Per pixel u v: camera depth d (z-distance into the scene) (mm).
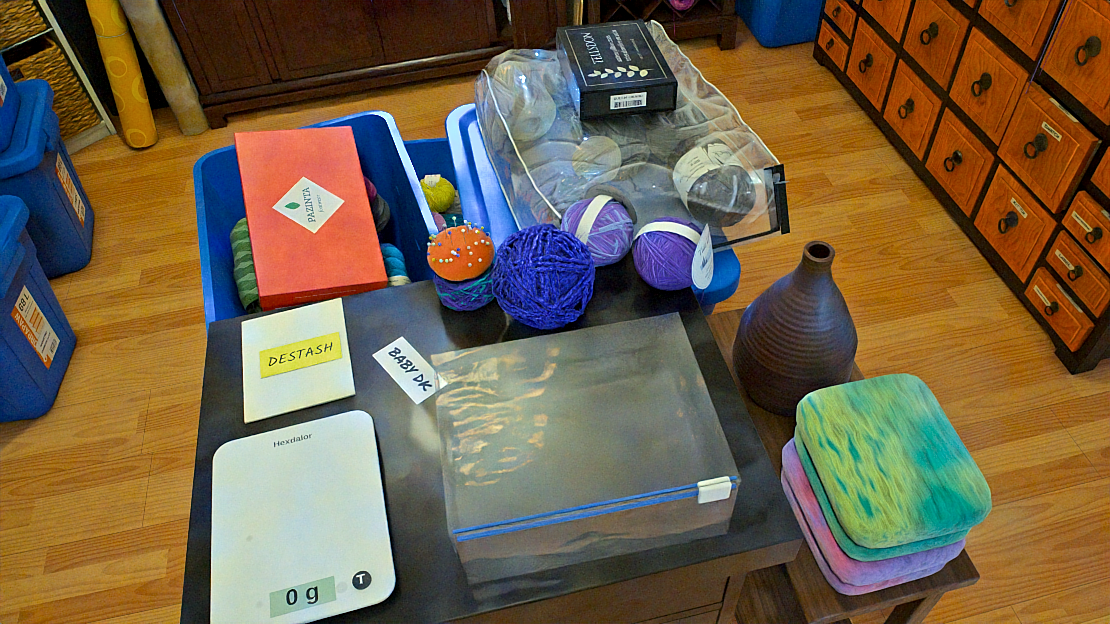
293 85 2599
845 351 966
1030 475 1653
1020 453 1689
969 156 2017
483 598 733
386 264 1474
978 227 2044
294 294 1249
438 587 742
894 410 866
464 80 2765
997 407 1769
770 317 963
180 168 2518
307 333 957
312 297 1274
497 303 978
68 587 1597
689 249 920
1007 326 1920
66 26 2491
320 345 943
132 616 1551
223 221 1509
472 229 940
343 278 1279
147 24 2340
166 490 1738
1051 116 1688
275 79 2607
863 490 807
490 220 1341
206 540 786
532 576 745
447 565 756
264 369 923
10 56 2568
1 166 1872
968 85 1960
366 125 1593
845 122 2494
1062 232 1748
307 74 2598
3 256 1674
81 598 1580
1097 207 1629
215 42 2453
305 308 985
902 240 2134
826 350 950
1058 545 1548
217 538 767
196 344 2018
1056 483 1637
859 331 1934
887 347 1897
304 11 2445
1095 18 1537
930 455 827
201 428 876
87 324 2085
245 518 780
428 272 1442
